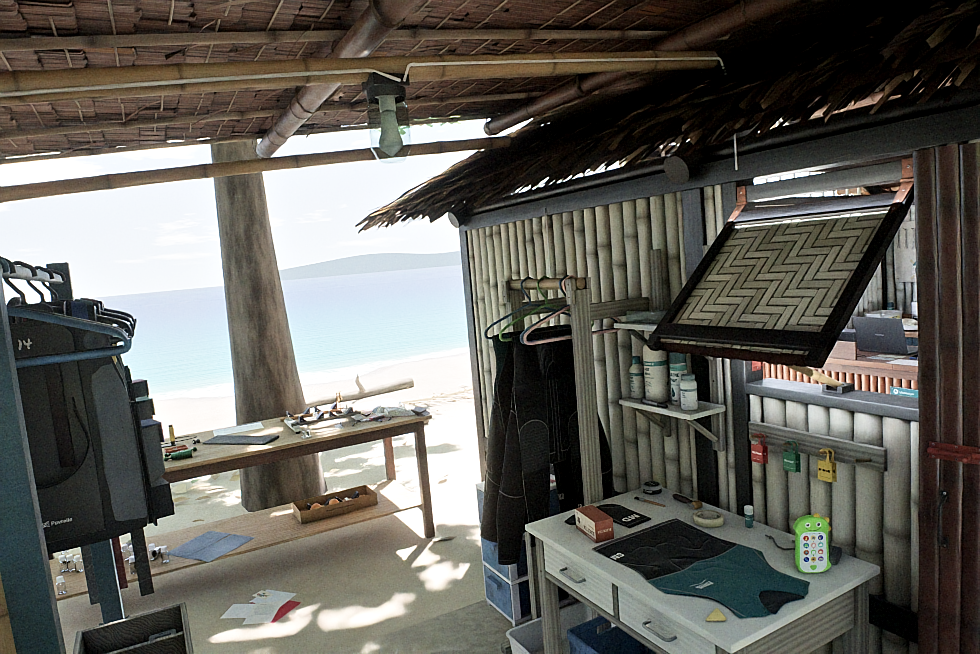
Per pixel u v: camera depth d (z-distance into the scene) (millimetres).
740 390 2195
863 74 1347
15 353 1496
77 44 1354
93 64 1625
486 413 3933
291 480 4936
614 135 2065
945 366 1408
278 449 3652
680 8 1968
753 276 1827
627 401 2413
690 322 1883
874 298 5919
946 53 1184
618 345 2745
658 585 1778
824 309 1554
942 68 1199
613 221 2680
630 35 2099
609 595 1927
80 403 1559
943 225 1376
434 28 1769
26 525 1161
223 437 3884
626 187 2568
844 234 1684
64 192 2314
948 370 1404
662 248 2458
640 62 1893
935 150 1372
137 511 1618
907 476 1743
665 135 1824
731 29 1910
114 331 1314
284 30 1563
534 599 2901
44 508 1518
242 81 1381
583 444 2418
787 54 1666
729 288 1866
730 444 2269
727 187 2137
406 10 1306
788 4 1733
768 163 1985
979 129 1469
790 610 1600
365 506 4200
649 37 2147
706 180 2209
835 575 1744
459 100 2669
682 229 2346
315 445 3802
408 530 4322
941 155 1361
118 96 1756
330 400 9821
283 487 4920
